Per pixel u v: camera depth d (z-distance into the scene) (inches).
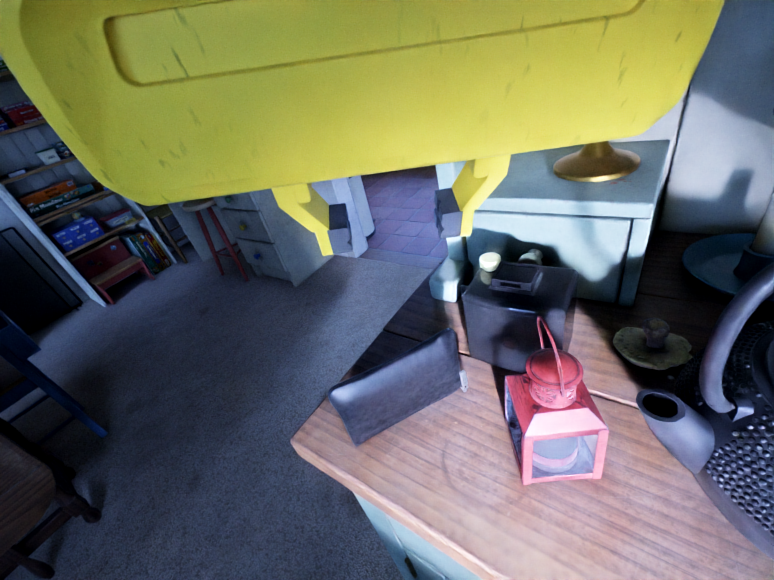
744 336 8.66
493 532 9.90
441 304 18.34
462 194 6.20
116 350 88.94
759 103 14.14
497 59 4.04
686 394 8.78
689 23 3.95
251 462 54.00
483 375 14.20
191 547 46.04
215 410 64.44
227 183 4.89
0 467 39.84
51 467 55.13
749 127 14.70
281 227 85.46
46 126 103.01
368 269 91.03
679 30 4.00
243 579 41.68
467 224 6.43
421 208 113.09
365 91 4.16
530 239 15.83
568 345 13.90
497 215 16.07
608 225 13.62
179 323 92.14
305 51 3.88
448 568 14.97
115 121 4.12
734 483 7.29
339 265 96.30
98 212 116.03
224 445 57.74
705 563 8.39
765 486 6.80
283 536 44.40
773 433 6.89
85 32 3.45
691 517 9.14
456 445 12.16
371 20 3.72
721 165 15.89
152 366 79.87
